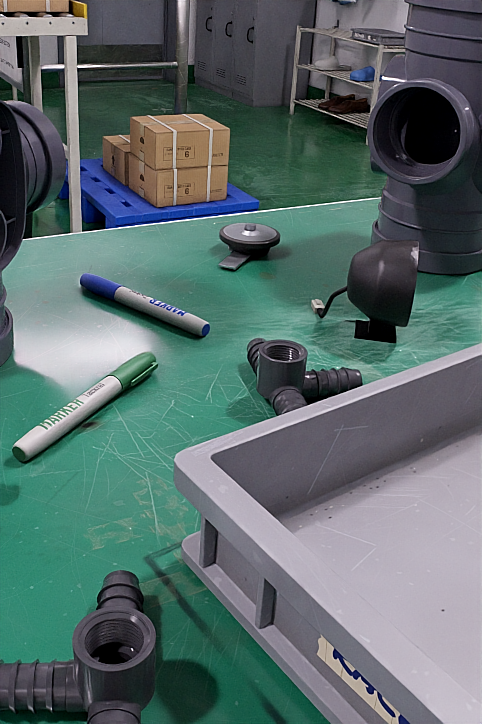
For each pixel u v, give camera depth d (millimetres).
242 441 381
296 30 5293
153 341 614
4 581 383
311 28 5036
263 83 5357
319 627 296
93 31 5744
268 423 396
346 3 4919
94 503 439
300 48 5371
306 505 435
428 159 835
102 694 300
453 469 476
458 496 453
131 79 6097
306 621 328
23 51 3176
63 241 791
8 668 314
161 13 5929
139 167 2965
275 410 519
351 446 438
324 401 418
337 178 3932
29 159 573
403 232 775
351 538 415
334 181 3880
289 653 339
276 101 5472
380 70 4853
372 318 624
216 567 382
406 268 595
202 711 326
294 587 304
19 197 538
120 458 478
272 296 704
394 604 375
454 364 466
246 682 340
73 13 2671
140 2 5813
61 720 317
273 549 315
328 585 299
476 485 463
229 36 5457
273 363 516
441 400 474
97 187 3085
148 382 559
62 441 489
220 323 649
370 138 680
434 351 629
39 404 525
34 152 578
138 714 305
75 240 796
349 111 4923
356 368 596
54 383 550
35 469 463
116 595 351
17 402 525
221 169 2969
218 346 614
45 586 382
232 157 4163
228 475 385
